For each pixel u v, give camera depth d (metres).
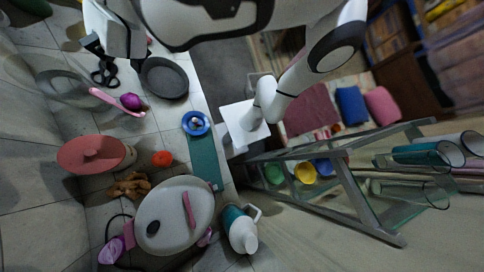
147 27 0.278
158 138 0.696
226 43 1.914
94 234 0.580
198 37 0.291
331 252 0.458
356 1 0.333
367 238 0.479
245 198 1.130
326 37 0.341
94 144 0.513
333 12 0.342
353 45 0.336
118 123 0.660
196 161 0.731
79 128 0.621
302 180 0.750
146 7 0.253
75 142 0.502
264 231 0.637
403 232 0.481
